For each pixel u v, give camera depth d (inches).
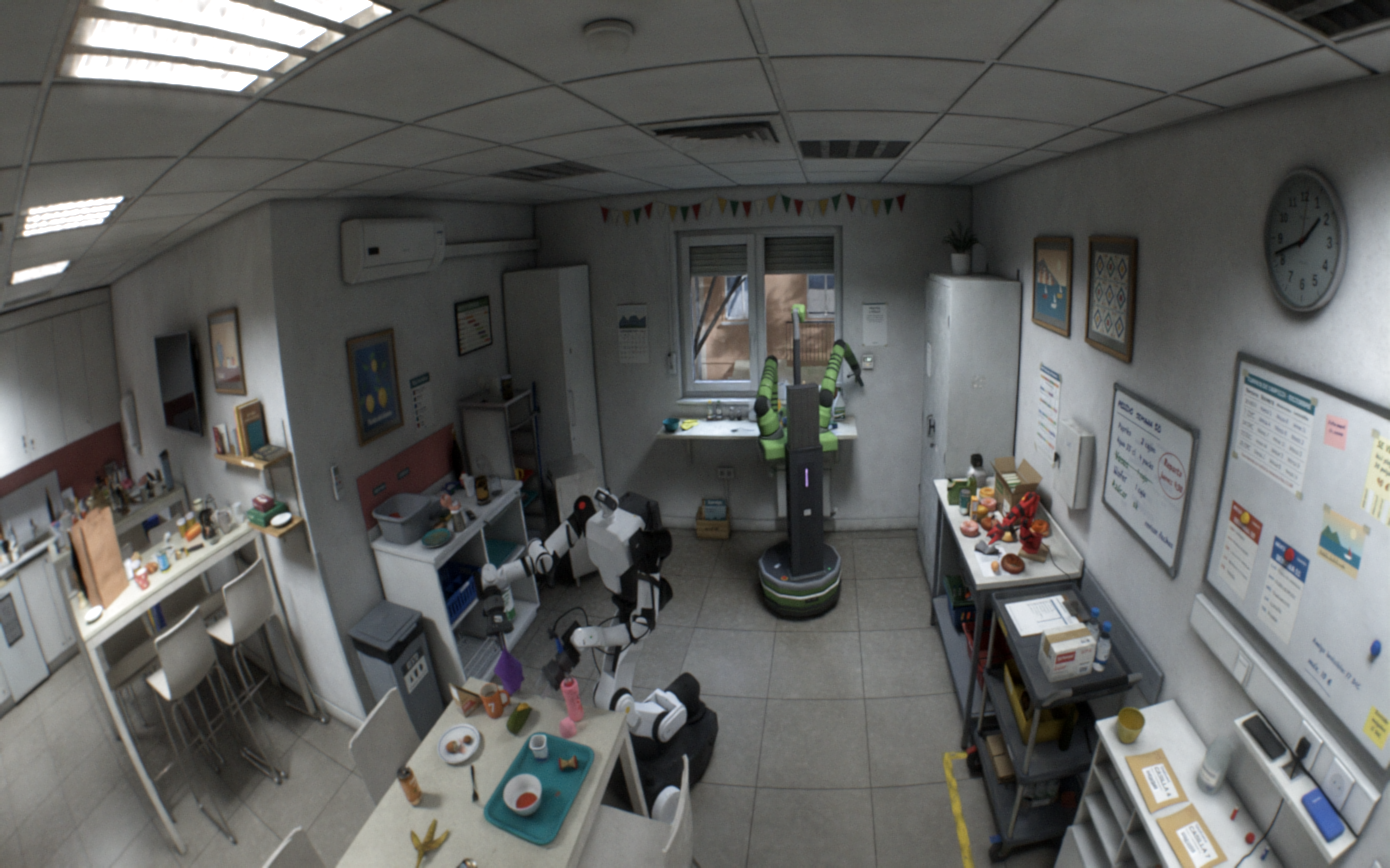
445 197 115.54
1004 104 63.87
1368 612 27.14
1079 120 67.50
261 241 60.74
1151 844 44.26
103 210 20.96
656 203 170.99
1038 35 39.58
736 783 91.03
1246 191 46.80
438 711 89.12
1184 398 61.23
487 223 141.86
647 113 66.30
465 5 27.08
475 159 77.54
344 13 22.30
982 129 80.56
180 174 28.78
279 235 62.98
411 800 44.28
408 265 100.01
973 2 34.77
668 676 118.41
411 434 107.06
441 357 120.66
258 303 62.64
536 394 157.37
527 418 133.44
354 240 81.20
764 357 183.37
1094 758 57.94
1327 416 34.99
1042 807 74.42
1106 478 82.71
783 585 139.20
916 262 174.05
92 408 51.13
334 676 76.11
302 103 30.86
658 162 110.28
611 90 53.75
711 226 172.30
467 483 115.06
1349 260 31.95
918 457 184.56
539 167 99.82
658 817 75.94
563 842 47.60
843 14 38.33
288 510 69.49
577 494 146.33
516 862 43.22
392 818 41.52
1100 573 83.59
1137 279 73.32
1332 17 22.06
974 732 101.52
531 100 52.11
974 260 170.60
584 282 170.52
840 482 186.03
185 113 19.21
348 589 79.44
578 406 165.76
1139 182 70.93
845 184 170.16
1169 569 61.87
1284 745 34.22
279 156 41.26
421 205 109.48
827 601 142.72
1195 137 55.67
